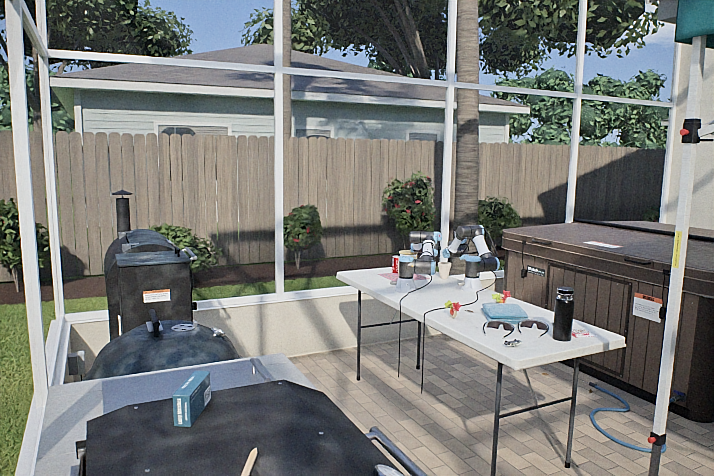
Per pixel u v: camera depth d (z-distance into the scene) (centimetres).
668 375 191.6
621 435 304.3
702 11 168.2
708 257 340.2
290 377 160.3
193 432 101.0
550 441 298.0
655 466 197.2
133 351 184.5
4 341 439.6
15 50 201.2
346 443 100.1
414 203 758.2
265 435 100.5
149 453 93.4
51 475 108.4
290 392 119.0
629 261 345.4
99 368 184.1
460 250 360.4
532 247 430.2
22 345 432.8
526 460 278.9
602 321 376.0
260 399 115.4
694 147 179.6
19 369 381.8
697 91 176.3
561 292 239.9
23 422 305.8
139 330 198.5
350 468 90.2
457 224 696.8
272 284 647.5
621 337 248.0
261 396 116.8
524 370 262.7
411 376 385.9
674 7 590.6
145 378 152.1
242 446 96.5
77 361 319.8
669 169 590.6
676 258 186.0
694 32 170.8
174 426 103.1
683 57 570.4
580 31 507.4
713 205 551.5
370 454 100.0
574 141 522.4
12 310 522.0
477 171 686.5
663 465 273.6
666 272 327.1
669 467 271.7
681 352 324.0
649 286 341.6
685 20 173.3
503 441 297.9
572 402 266.5
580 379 382.7
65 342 312.9
